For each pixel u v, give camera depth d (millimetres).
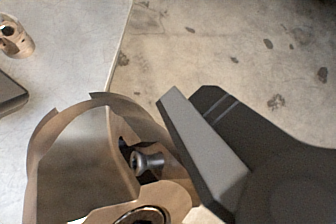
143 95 1373
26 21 394
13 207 326
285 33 1859
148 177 54
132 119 63
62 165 58
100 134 70
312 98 1772
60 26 409
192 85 1487
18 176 336
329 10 2099
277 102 1660
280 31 1848
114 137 68
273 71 1722
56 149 61
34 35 392
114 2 453
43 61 386
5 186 329
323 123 1742
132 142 56
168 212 59
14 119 353
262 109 1606
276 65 1745
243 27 1741
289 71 1770
